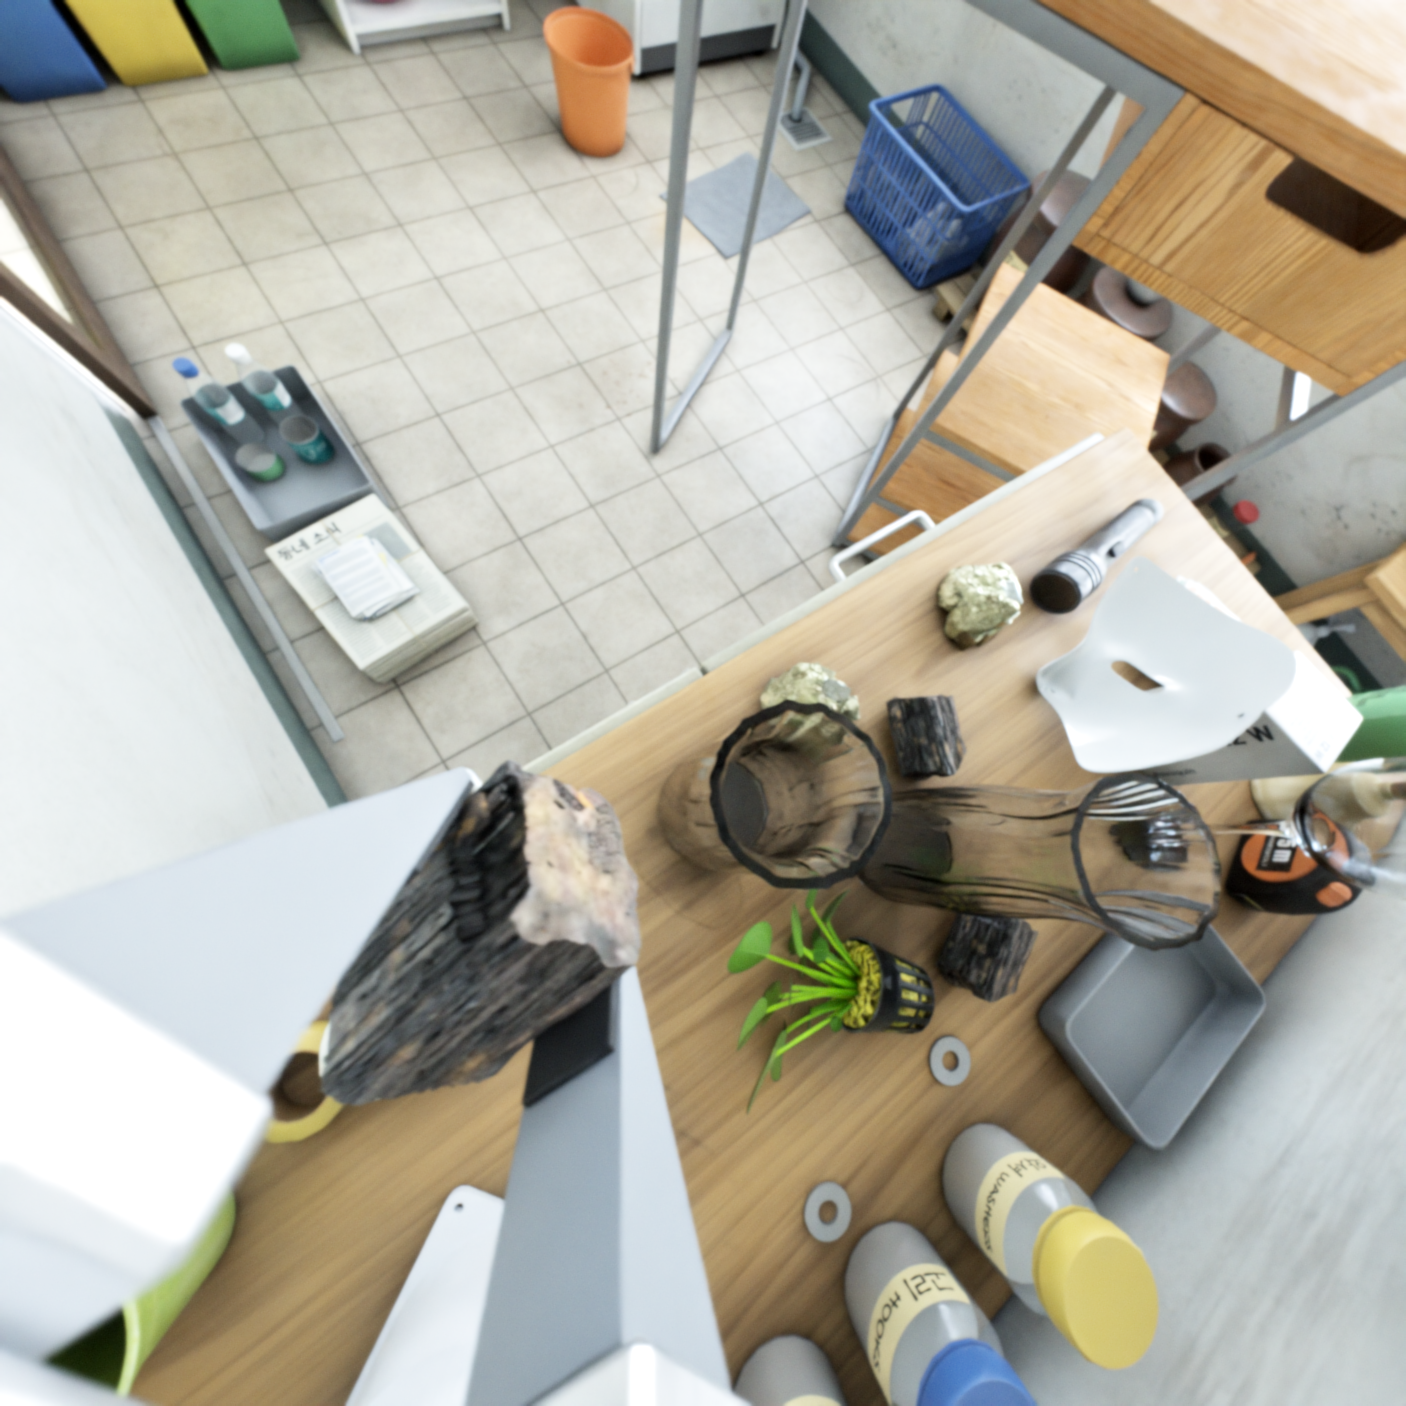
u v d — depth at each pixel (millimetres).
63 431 916
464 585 1249
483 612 1241
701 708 400
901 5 1656
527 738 1189
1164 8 520
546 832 102
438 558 1254
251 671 1033
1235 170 587
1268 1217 307
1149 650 426
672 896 363
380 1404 222
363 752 1122
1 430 764
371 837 77
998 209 1620
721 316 1591
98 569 782
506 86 1666
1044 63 1462
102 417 1084
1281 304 667
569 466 1376
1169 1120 362
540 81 1698
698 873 370
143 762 643
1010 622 437
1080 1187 364
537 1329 68
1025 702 452
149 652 778
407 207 1486
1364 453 1355
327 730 1117
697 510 1412
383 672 1131
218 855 56
